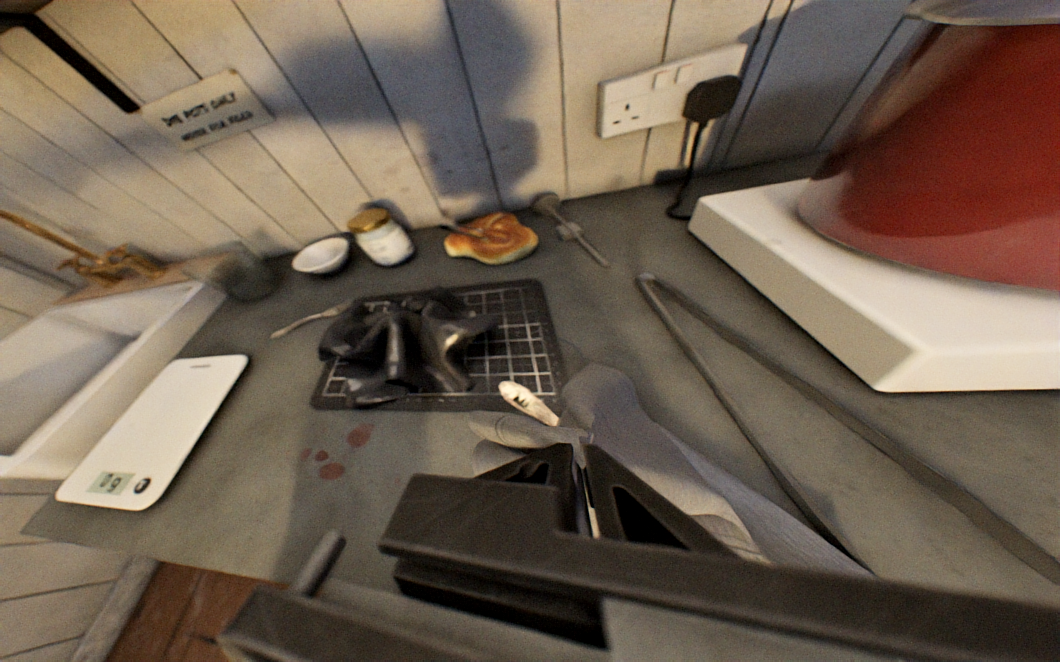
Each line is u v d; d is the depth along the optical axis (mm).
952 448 195
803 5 333
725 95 365
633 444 152
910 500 184
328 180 562
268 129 486
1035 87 143
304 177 559
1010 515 170
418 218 628
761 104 416
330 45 388
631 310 342
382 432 316
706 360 279
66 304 828
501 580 51
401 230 527
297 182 570
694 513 131
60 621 772
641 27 356
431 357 333
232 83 429
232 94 441
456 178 543
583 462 86
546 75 402
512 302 401
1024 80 145
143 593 912
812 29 349
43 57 418
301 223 660
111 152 538
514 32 367
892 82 196
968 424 201
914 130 185
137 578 910
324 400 366
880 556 172
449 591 51
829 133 443
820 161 444
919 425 207
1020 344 176
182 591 887
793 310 271
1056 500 169
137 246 761
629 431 175
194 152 529
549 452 88
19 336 767
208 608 838
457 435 291
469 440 285
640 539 78
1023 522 167
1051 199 157
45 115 488
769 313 295
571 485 70
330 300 534
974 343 182
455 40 377
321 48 391
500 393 309
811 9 335
